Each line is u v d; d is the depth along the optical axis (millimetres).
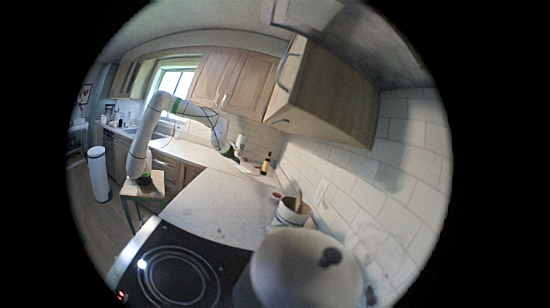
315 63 233
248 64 1020
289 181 953
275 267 138
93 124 654
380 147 260
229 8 458
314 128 441
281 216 434
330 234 374
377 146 274
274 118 594
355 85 245
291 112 338
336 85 249
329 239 224
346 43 154
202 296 156
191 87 1051
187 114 657
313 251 177
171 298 105
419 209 80
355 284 91
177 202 464
